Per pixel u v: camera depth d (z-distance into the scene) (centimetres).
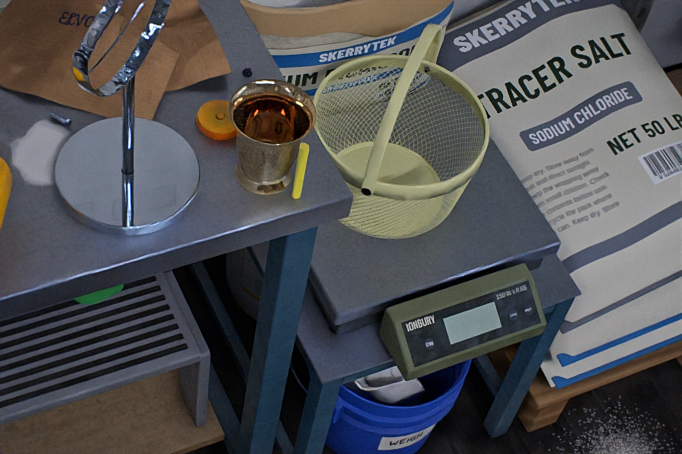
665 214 196.4
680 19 264.4
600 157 201.4
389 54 179.9
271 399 179.9
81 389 179.9
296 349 228.0
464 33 215.8
